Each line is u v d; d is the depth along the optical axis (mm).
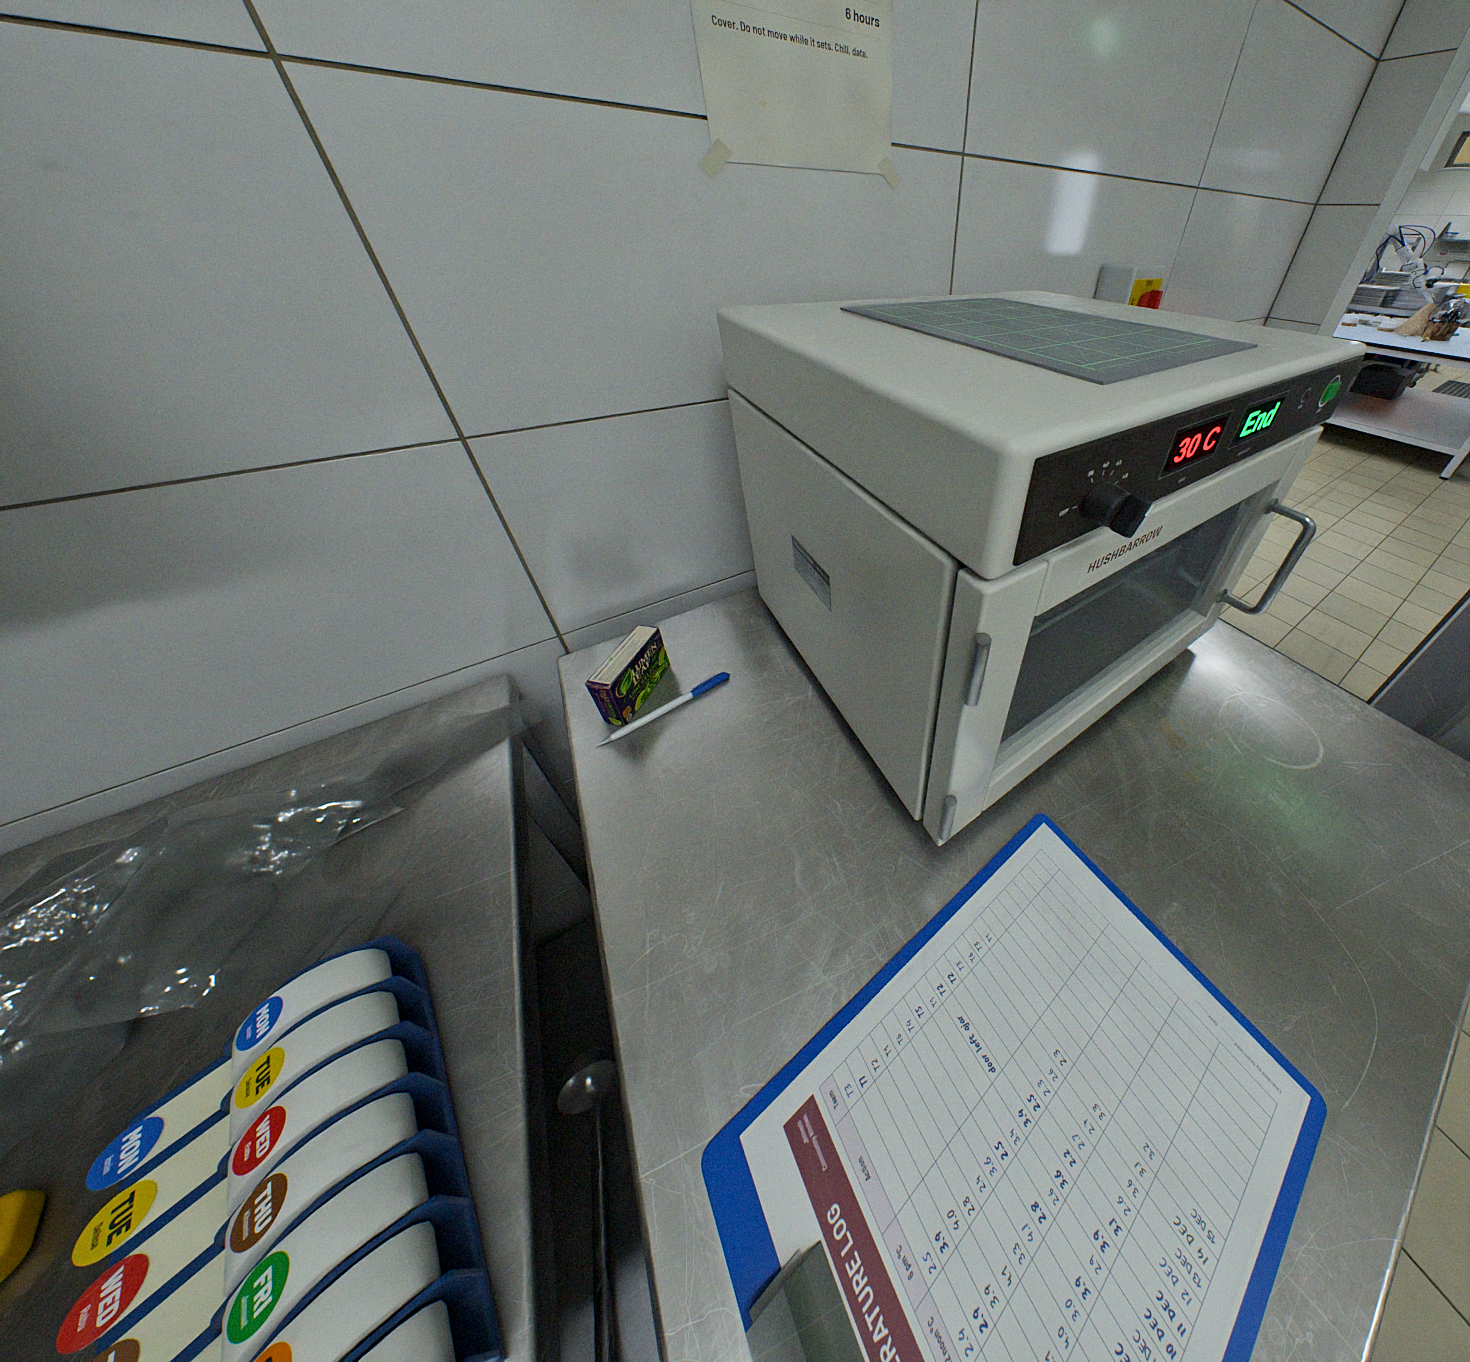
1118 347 375
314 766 493
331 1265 228
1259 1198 280
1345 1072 327
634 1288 589
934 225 657
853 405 308
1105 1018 342
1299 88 982
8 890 398
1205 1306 251
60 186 300
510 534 538
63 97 288
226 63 313
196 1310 233
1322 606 2019
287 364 387
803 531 456
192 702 449
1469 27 1001
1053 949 373
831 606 453
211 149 324
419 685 555
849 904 396
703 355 564
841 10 485
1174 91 792
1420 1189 783
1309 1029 344
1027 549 248
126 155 308
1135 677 531
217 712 463
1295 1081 320
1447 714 611
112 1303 233
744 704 554
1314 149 1125
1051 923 387
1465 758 570
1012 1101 308
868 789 477
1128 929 386
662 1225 268
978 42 577
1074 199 777
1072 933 382
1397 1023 348
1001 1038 331
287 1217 237
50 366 327
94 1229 249
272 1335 216
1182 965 368
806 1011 342
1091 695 494
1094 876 417
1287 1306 254
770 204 531
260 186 341
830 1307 246
